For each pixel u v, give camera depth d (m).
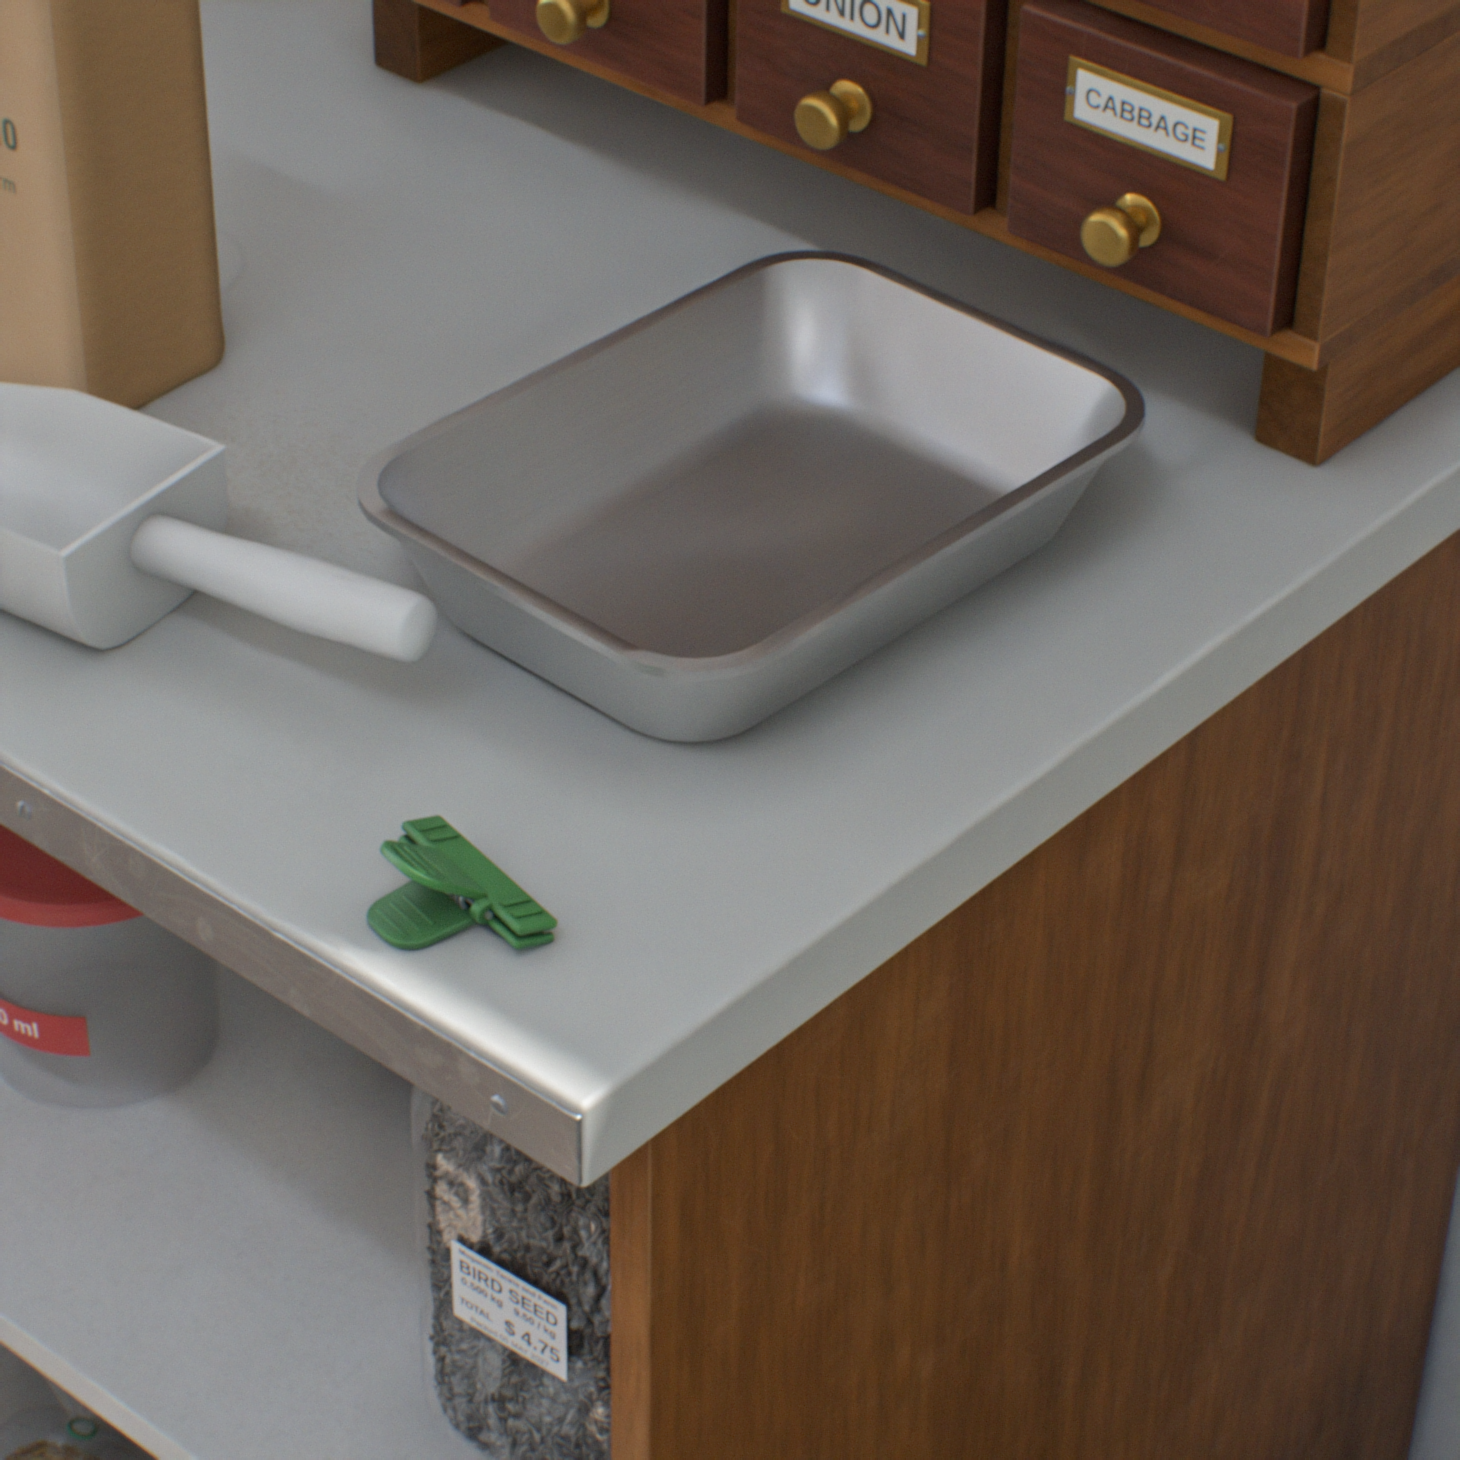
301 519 1.384
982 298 1.531
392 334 1.498
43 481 1.379
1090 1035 1.385
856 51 1.413
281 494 1.398
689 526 1.381
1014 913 1.297
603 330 1.504
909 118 1.410
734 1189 1.219
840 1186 1.277
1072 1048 1.378
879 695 1.297
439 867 1.180
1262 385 1.426
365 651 1.258
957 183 1.408
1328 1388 1.743
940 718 1.287
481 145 1.636
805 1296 1.289
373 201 1.591
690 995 1.162
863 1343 1.339
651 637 1.321
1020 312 1.522
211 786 1.247
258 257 1.549
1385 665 1.462
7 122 1.373
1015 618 1.338
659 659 1.216
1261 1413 1.687
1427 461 1.432
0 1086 1.694
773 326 1.442
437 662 1.309
